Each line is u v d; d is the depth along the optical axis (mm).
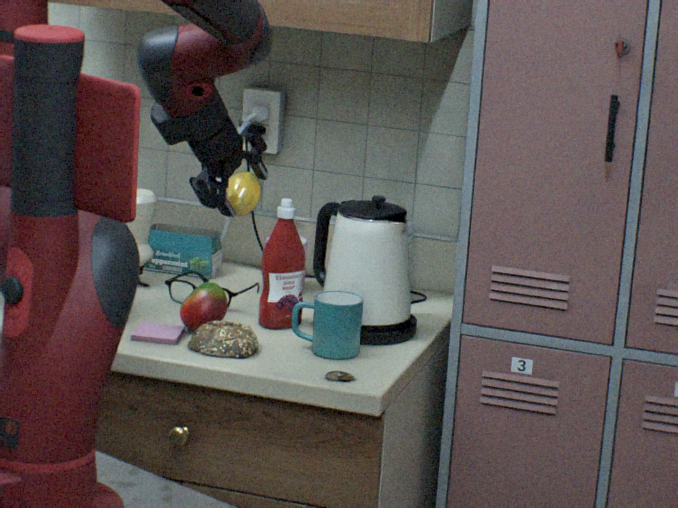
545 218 2944
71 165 2059
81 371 2090
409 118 3295
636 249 2914
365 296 2989
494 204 2962
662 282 2912
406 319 3042
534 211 2946
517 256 2970
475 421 3051
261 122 3337
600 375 2974
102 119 2027
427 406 3085
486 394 3035
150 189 3467
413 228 3278
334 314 2887
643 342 2942
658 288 2916
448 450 3076
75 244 2091
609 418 2985
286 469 2853
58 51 2011
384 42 3278
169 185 3454
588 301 2953
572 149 2907
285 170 3382
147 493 2263
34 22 2217
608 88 2870
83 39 2040
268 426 2846
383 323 3003
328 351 2904
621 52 2834
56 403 2084
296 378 2804
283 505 2869
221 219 3426
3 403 2094
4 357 2092
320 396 2786
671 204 2881
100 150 2036
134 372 2867
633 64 2851
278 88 3352
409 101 3288
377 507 2838
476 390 3039
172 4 2286
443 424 3068
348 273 2993
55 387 2081
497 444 3049
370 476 2816
